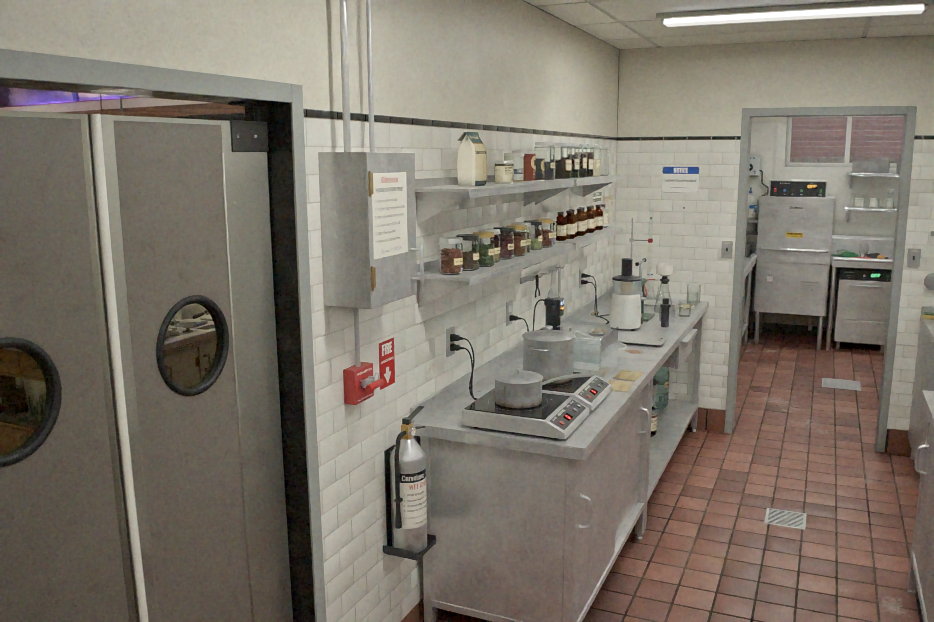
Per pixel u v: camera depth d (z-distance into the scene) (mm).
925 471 3185
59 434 1615
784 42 4814
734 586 3436
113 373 1734
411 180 2419
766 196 7597
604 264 5261
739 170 5048
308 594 2393
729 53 4957
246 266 2115
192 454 1979
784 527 3983
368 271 2242
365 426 2594
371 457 2644
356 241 2241
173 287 1881
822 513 4132
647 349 3958
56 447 1610
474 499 2842
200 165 1932
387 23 2537
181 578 1970
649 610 3264
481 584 2894
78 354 1645
